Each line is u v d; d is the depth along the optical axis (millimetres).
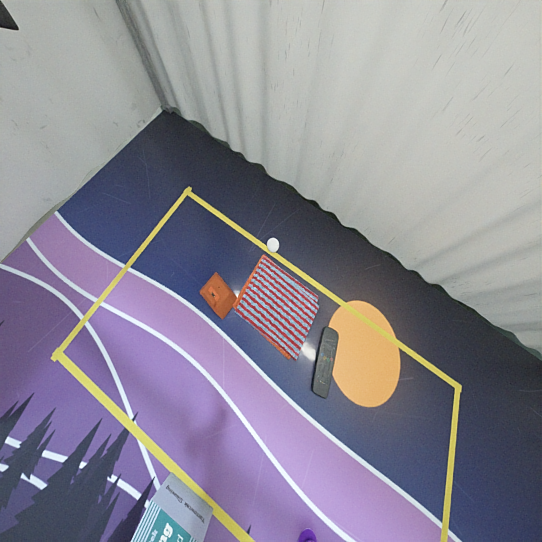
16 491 383
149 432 433
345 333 546
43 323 481
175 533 330
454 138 343
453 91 307
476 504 449
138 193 625
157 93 704
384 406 496
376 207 552
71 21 465
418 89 321
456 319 592
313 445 455
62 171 563
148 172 655
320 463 445
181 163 680
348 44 334
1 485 384
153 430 435
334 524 414
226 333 515
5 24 119
